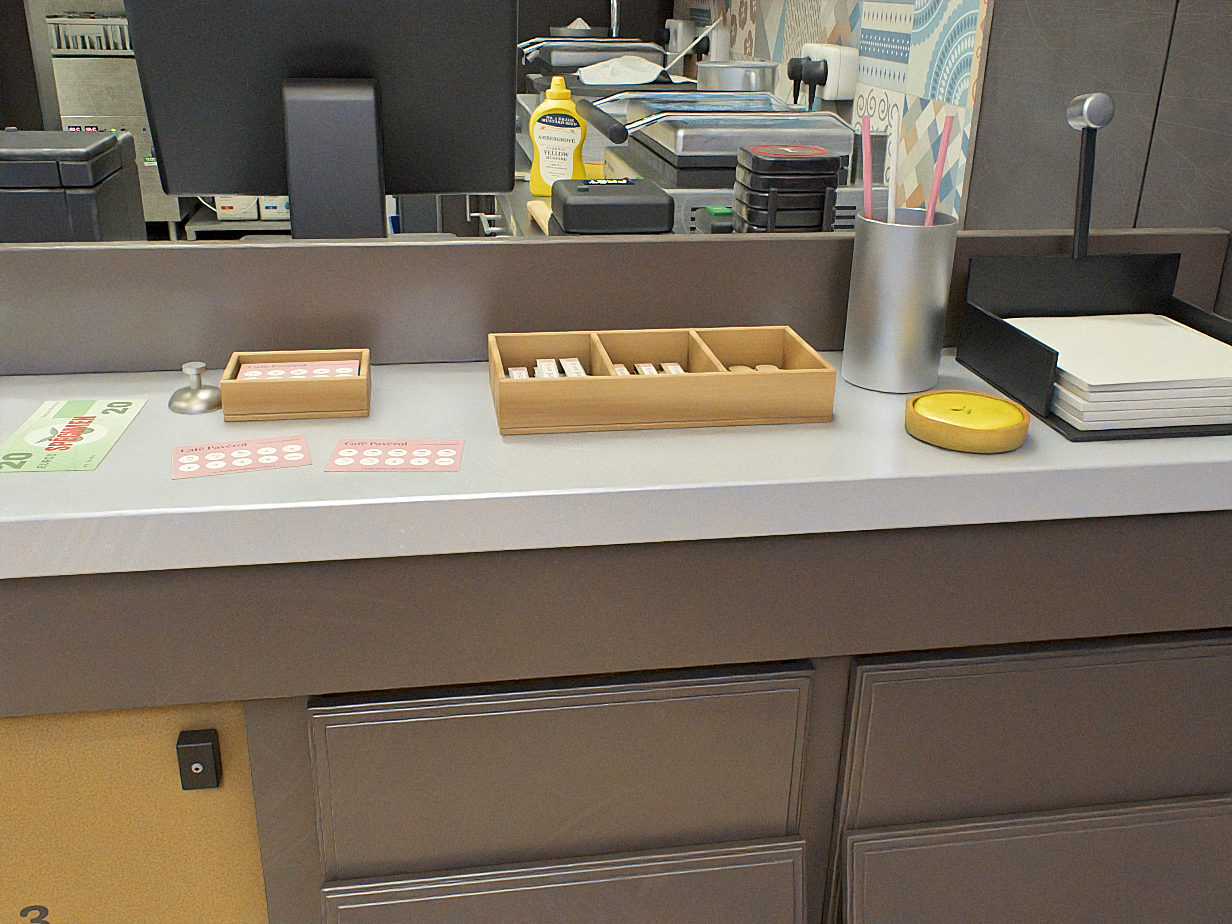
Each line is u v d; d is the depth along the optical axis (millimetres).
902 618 826
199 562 698
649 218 1222
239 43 1090
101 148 1105
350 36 1101
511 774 843
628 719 842
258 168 1177
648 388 808
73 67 5178
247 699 764
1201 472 794
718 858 884
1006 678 885
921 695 878
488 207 2977
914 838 910
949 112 1536
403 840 850
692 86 2300
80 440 778
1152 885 947
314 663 762
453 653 776
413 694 819
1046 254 1002
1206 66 1051
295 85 1084
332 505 698
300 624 749
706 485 735
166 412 832
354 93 1090
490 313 941
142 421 815
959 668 876
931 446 802
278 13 1077
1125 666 900
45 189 1067
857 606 815
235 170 1175
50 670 733
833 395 834
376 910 843
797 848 895
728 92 1773
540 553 758
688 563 780
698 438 807
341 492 711
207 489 711
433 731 818
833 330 996
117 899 888
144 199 5436
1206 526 839
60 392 867
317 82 1090
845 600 812
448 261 919
